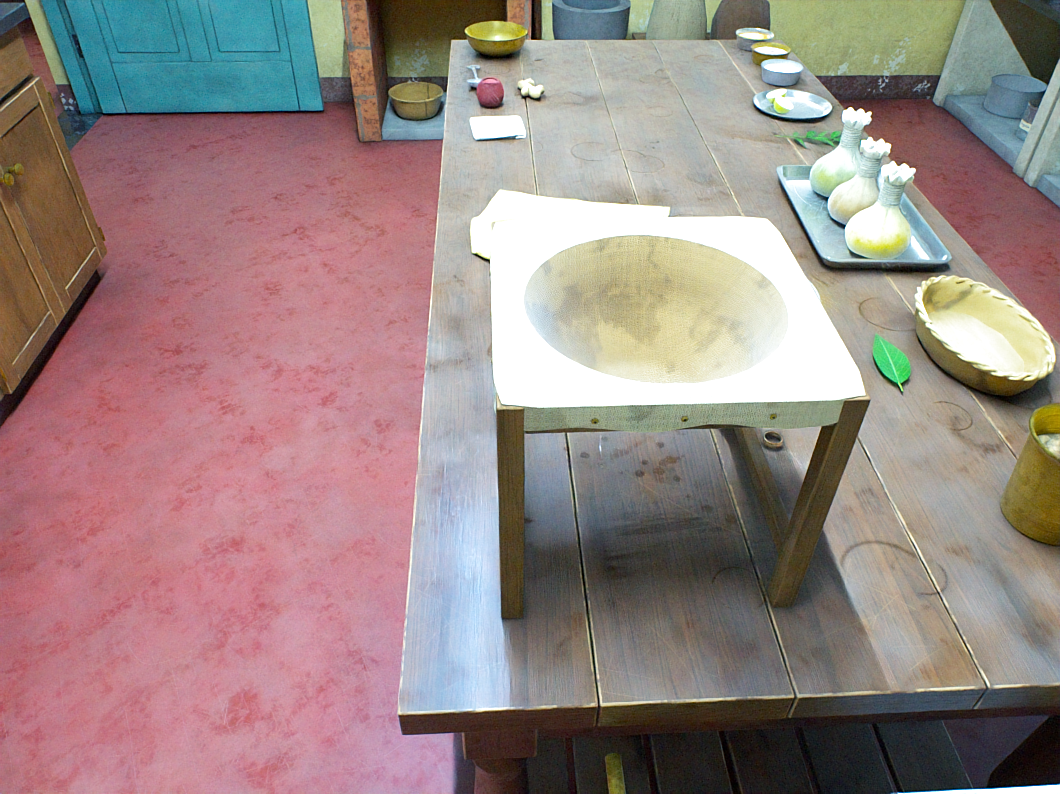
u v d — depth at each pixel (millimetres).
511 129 1672
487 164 1570
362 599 1750
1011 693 750
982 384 1045
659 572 833
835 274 1282
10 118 2139
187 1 3463
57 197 2374
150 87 3682
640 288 838
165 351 2404
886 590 821
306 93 3751
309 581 1783
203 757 1483
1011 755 1094
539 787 1235
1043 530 859
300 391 2274
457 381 1065
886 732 1311
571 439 983
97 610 1718
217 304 2596
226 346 2428
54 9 3473
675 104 1825
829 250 1338
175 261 2790
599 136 1682
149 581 1777
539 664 752
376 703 1568
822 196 1487
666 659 758
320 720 1540
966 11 3751
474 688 732
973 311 1186
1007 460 967
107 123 3686
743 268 785
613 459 958
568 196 1473
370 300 2627
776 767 1265
